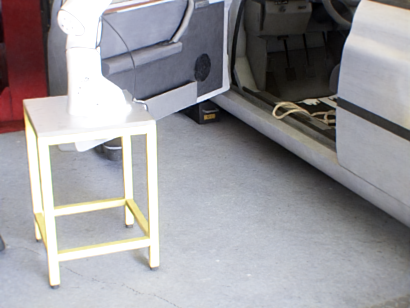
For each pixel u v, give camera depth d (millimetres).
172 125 4005
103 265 2562
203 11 3238
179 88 3139
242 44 3620
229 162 3490
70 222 2879
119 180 3278
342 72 2605
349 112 2603
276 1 3333
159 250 2667
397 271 2532
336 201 3076
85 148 2812
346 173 2745
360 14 2530
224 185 3230
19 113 4023
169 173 3358
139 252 2652
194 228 2835
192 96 3237
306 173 3365
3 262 2578
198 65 3307
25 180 3274
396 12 2381
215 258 2613
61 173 3352
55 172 3364
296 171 3387
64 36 2613
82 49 2298
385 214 2959
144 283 2450
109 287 2425
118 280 2467
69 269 2535
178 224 2867
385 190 2533
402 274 2513
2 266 2551
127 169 2736
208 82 3411
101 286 2431
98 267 2549
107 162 3484
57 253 2378
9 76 3926
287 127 3141
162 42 3033
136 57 2846
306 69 3659
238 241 2735
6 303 2330
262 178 3307
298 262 2588
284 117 3262
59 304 2327
